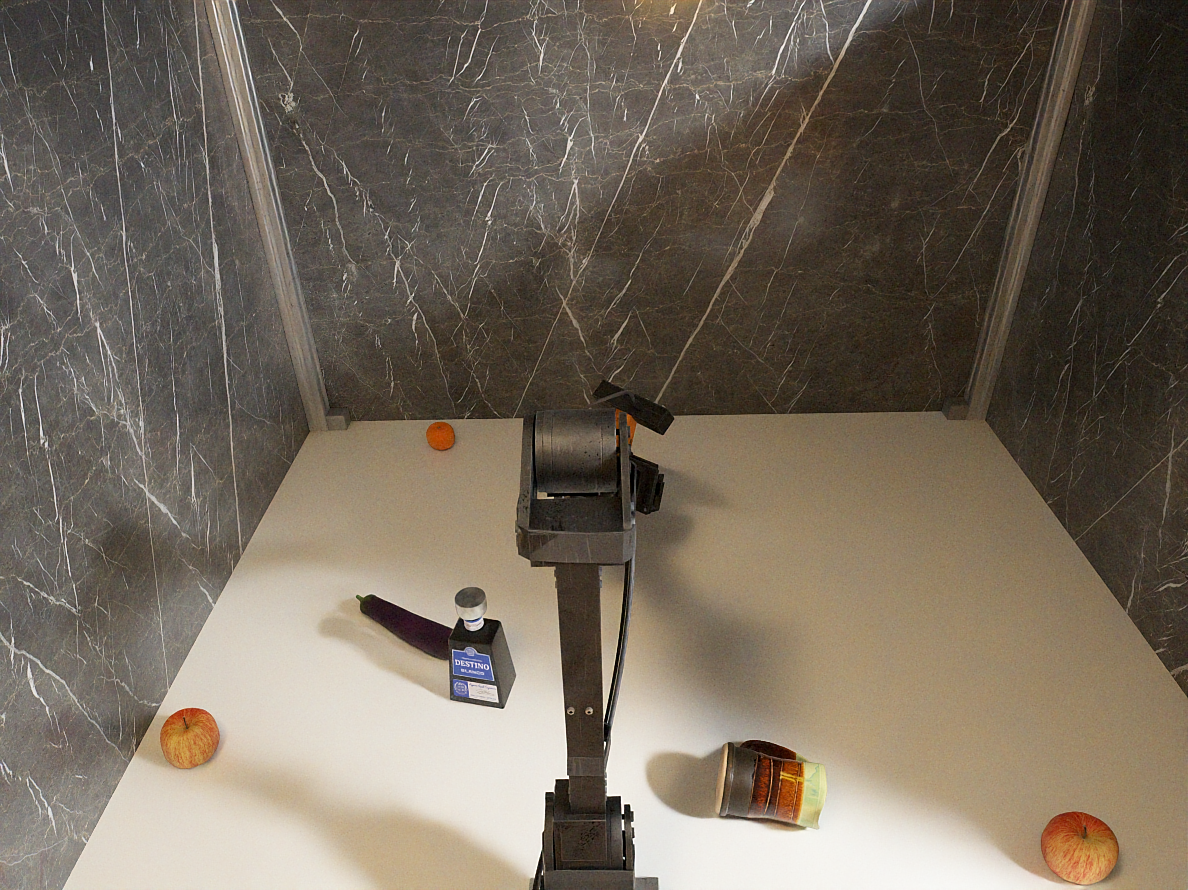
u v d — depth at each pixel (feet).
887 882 2.948
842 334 5.357
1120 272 4.033
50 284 3.003
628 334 5.371
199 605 4.081
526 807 3.242
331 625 4.104
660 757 3.421
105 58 3.344
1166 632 3.727
